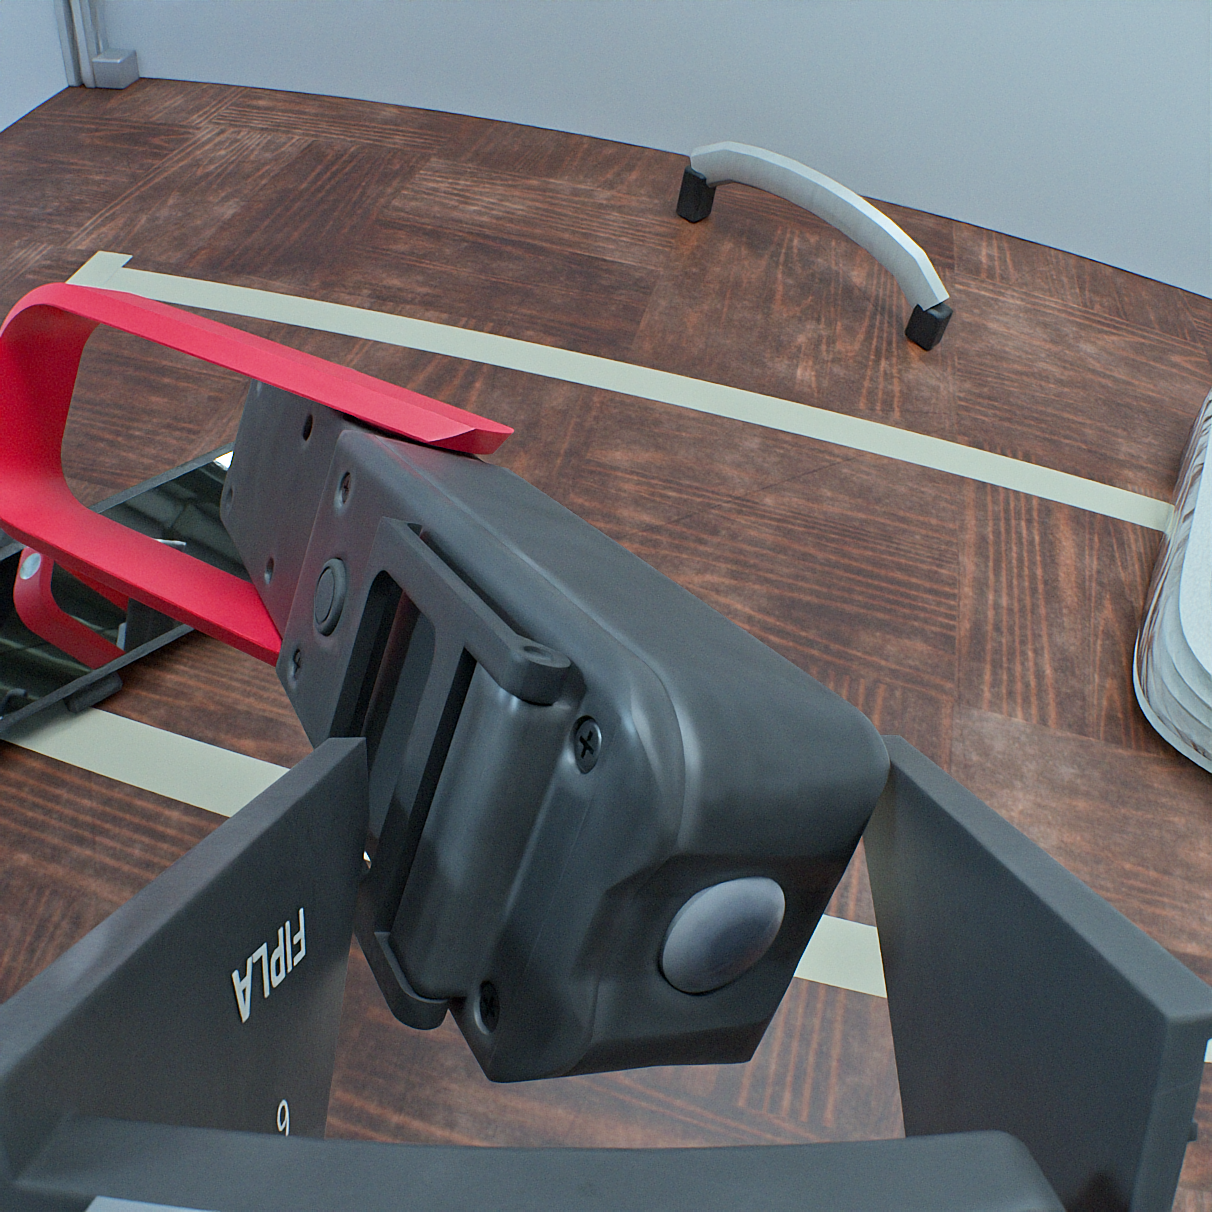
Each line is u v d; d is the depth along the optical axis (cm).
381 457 15.6
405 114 75.9
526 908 10.0
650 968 10.0
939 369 59.6
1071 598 48.4
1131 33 58.7
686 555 47.7
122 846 35.9
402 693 13.2
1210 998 5.0
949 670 44.7
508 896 10.3
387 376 54.3
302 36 74.0
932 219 72.5
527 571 11.7
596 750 9.5
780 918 10.5
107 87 77.6
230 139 71.6
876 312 62.9
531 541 13.3
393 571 12.2
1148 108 62.1
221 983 7.4
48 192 65.6
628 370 56.4
